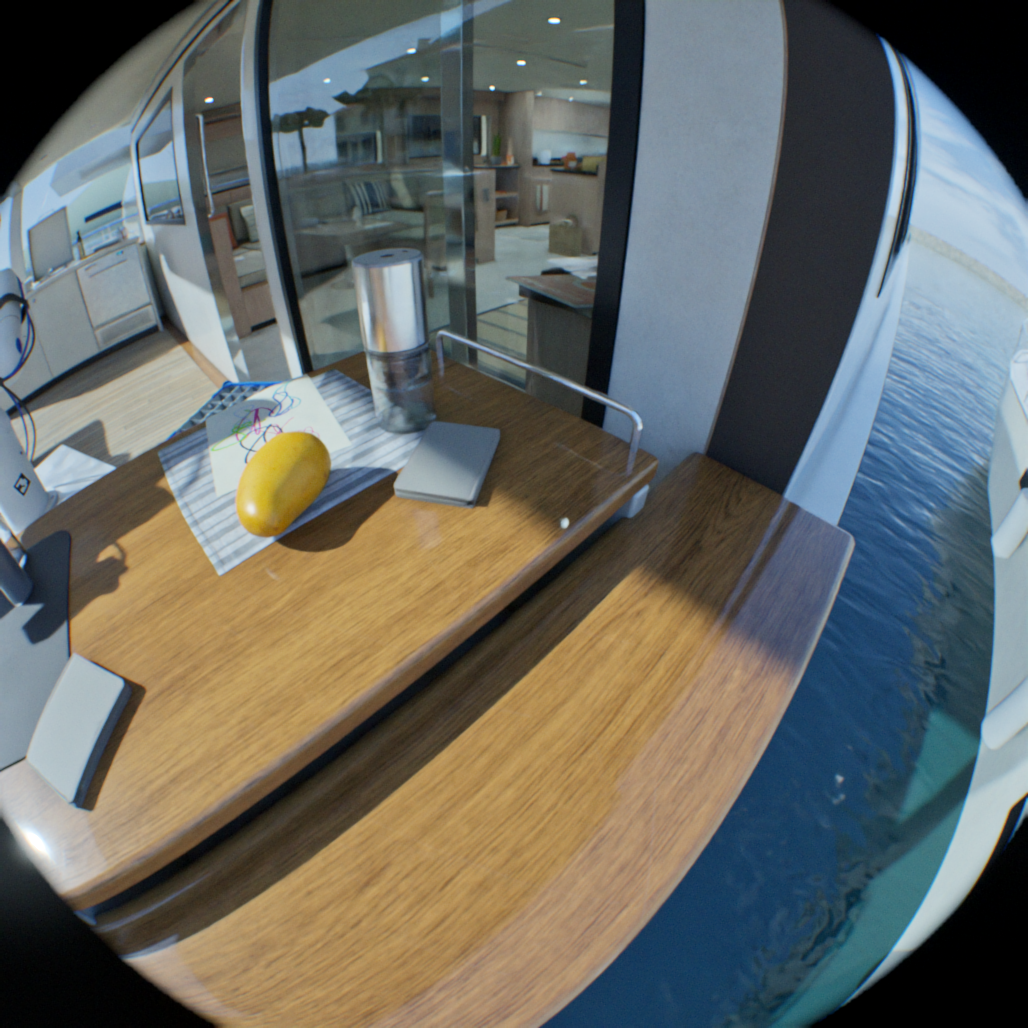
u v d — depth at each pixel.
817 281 0.377
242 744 0.243
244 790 0.225
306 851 0.245
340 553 0.363
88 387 2.567
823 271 0.367
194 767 0.227
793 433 0.479
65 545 0.351
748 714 0.323
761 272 0.414
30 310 2.169
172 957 0.151
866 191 0.291
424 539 0.376
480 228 3.955
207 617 0.310
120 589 0.322
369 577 0.346
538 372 0.507
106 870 0.155
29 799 0.163
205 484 0.423
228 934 0.187
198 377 2.507
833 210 0.326
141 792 0.206
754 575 0.427
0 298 0.324
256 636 0.302
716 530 0.472
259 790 0.234
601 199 4.174
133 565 0.342
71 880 0.129
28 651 0.257
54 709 0.220
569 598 0.409
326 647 0.300
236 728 0.250
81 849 0.157
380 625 0.315
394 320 0.398
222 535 0.372
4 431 0.415
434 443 0.454
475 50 2.367
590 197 4.169
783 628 0.380
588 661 0.362
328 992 0.170
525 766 0.300
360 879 0.236
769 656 0.360
